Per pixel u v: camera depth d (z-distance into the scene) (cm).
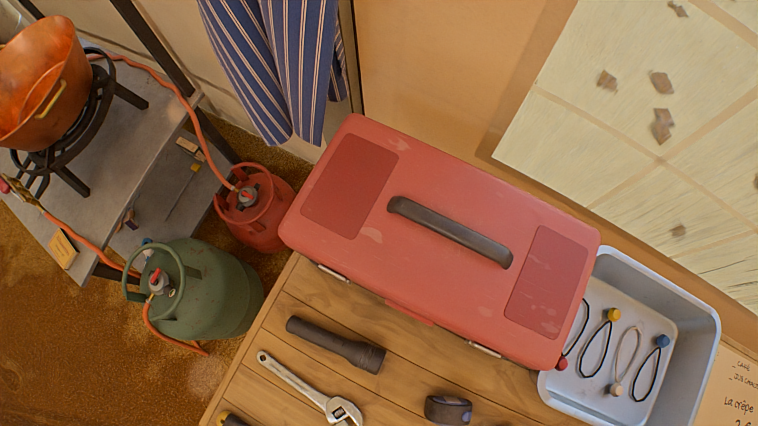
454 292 43.4
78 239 79.5
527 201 46.4
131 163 88.6
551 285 43.2
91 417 120.3
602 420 45.2
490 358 57.9
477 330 42.2
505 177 82.8
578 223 45.6
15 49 68.2
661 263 75.4
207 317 92.1
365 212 46.1
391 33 58.6
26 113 75.1
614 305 59.5
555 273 43.6
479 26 48.1
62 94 64.5
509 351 41.7
